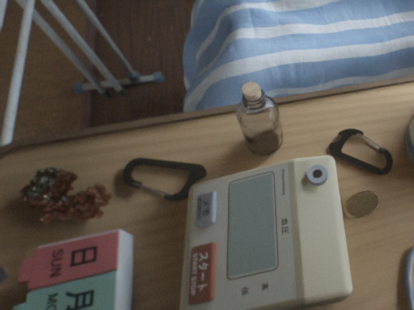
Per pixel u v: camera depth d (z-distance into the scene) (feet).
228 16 2.478
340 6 2.721
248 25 2.420
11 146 1.084
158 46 4.363
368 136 1.339
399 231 1.172
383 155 1.308
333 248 0.895
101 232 1.021
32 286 0.852
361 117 1.378
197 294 0.870
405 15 2.827
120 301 0.891
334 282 0.855
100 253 0.912
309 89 2.584
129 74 3.887
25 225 0.997
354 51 2.518
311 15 2.629
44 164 1.089
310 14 2.628
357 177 1.245
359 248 1.122
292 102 1.357
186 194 1.095
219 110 1.269
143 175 1.123
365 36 2.611
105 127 1.165
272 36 2.453
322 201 0.952
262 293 0.850
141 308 0.945
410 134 1.251
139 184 1.079
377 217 1.184
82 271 0.885
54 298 0.848
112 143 1.158
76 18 4.371
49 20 4.290
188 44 2.823
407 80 1.493
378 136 1.347
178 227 1.063
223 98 2.321
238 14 2.443
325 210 0.941
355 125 1.354
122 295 0.905
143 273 0.987
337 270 0.870
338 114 1.366
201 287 0.875
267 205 0.950
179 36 4.497
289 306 0.832
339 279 0.860
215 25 2.659
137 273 0.984
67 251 0.901
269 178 0.986
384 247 1.137
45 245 0.910
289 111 1.336
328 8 2.686
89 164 1.112
